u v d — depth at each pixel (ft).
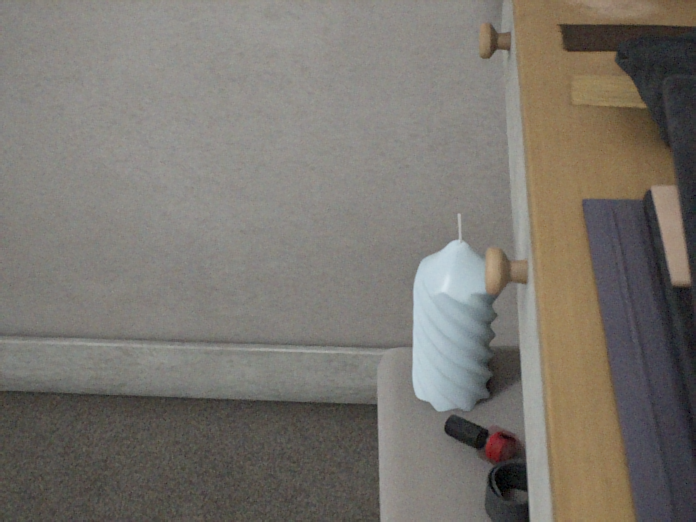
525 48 3.071
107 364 5.583
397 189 4.955
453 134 4.783
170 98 4.780
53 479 5.286
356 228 5.085
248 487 5.226
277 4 4.509
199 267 5.268
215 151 4.910
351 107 4.744
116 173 5.009
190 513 5.117
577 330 2.199
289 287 5.297
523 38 3.115
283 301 5.346
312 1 4.491
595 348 2.159
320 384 5.561
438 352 3.345
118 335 5.535
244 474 5.286
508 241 5.068
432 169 4.886
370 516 5.083
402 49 4.581
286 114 4.784
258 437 5.463
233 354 5.491
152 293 5.374
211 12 4.547
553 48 3.068
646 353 2.127
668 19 3.184
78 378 5.649
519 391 3.511
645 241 2.389
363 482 5.235
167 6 4.546
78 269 5.324
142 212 5.116
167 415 5.587
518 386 3.528
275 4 4.509
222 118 4.816
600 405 2.044
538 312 2.285
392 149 4.844
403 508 3.170
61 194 5.092
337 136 4.827
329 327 5.415
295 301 5.341
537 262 2.368
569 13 3.224
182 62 4.681
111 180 5.031
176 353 5.512
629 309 2.218
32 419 5.585
